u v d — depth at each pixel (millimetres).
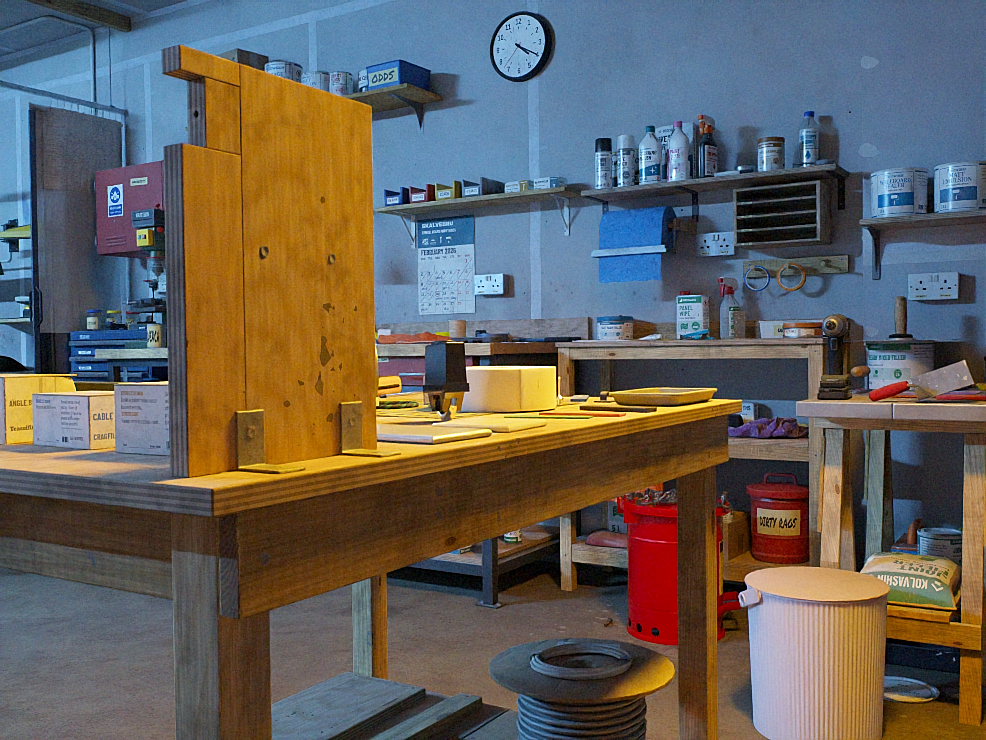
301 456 701
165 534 653
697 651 1380
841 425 2474
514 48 3960
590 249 3828
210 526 611
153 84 5190
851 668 2059
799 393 3407
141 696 2467
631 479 1103
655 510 2825
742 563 3138
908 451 3147
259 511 613
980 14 3003
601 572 3759
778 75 3418
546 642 1405
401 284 4333
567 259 3884
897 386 2302
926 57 3088
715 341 3153
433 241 4228
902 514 3161
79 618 3203
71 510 707
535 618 3132
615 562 3382
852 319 3305
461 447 789
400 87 3984
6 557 753
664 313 3669
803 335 3007
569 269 3880
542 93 3925
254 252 662
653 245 3473
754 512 3176
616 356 3360
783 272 3404
